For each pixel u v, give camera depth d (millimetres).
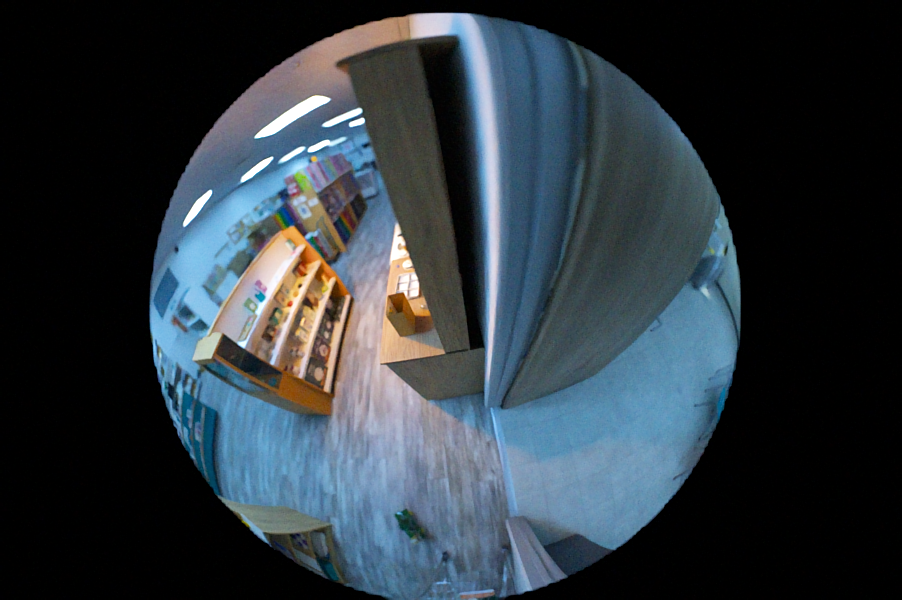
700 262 1471
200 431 1086
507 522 887
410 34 482
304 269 2021
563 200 257
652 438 951
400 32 435
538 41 61
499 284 406
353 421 1643
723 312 1154
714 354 984
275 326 1511
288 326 1487
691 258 378
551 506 926
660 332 1547
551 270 377
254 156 2150
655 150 131
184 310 1372
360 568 606
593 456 1088
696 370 1070
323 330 2052
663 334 1518
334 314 2378
